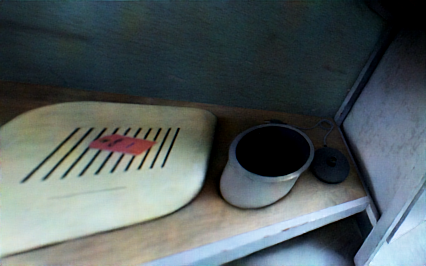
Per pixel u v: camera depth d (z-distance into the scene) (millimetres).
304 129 700
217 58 557
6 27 347
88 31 402
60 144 288
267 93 692
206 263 294
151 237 277
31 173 249
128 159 316
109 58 435
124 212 266
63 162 273
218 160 429
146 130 372
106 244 251
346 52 821
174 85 525
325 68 793
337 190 533
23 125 286
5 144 259
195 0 478
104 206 258
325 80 819
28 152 264
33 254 219
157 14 450
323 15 690
